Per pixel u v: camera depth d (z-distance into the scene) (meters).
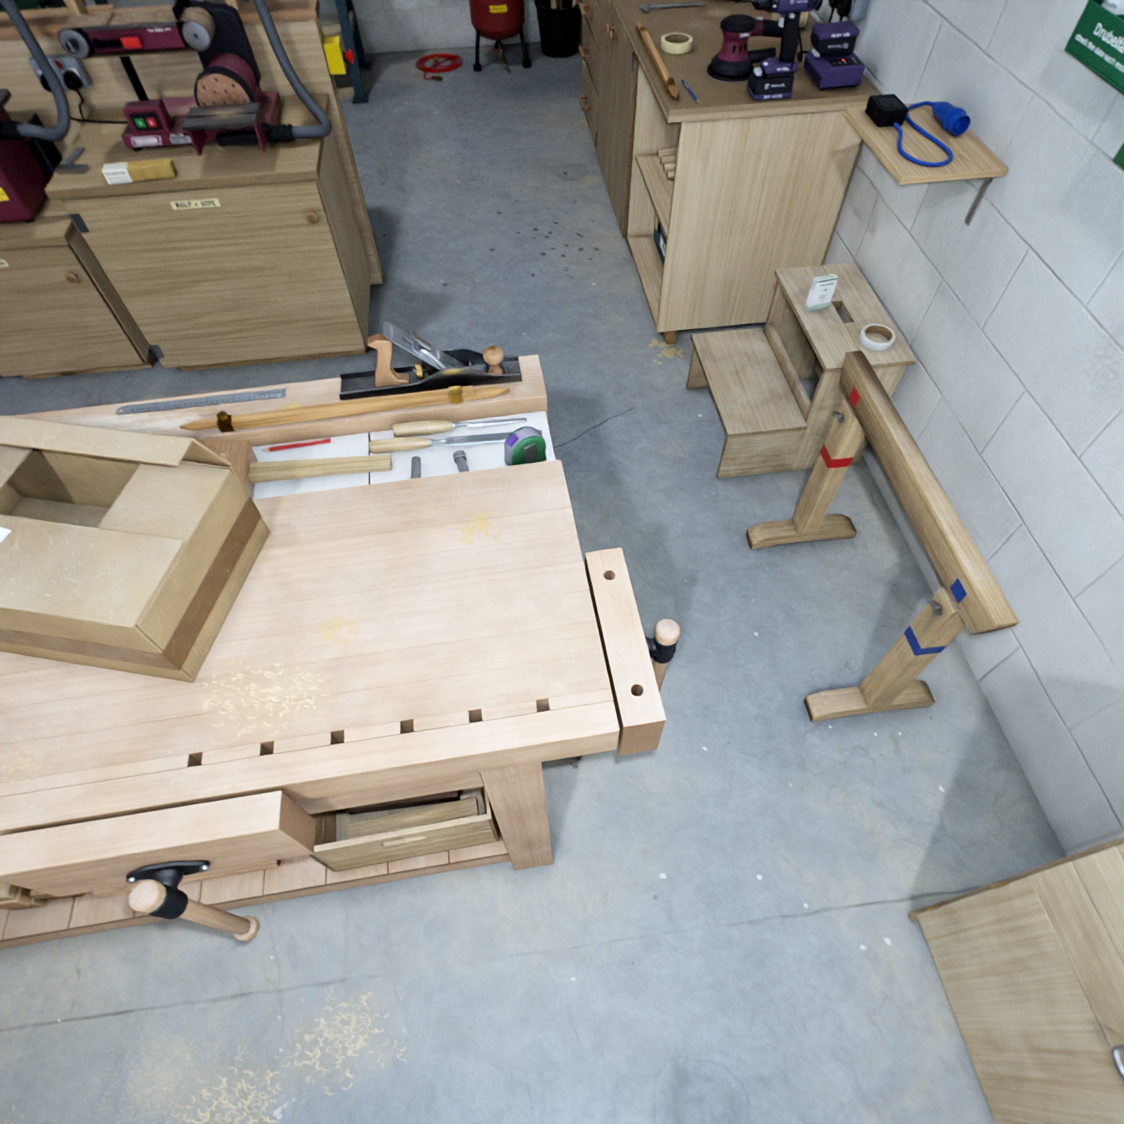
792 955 1.558
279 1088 1.436
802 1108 1.404
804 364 2.592
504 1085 1.433
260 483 1.269
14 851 0.875
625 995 1.520
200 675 1.010
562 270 3.077
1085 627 1.536
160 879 0.924
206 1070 1.455
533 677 1.000
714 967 1.547
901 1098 1.411
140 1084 1.443
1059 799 1.671
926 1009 1.496
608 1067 1.447
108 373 2.728
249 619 1.063
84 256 2.330
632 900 1.627
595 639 1.034
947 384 1.915
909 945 1.566
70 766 0.936
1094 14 1.254
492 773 1.051
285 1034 1.489
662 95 2.079
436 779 1.039
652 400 2.593
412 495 1.199
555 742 0.950
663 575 2.146
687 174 2.205
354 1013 1.508
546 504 1.183
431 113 3.979
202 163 2.129
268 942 1.589
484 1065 1.453
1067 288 1.482
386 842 1.459
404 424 1.308
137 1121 1.409
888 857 1.672
